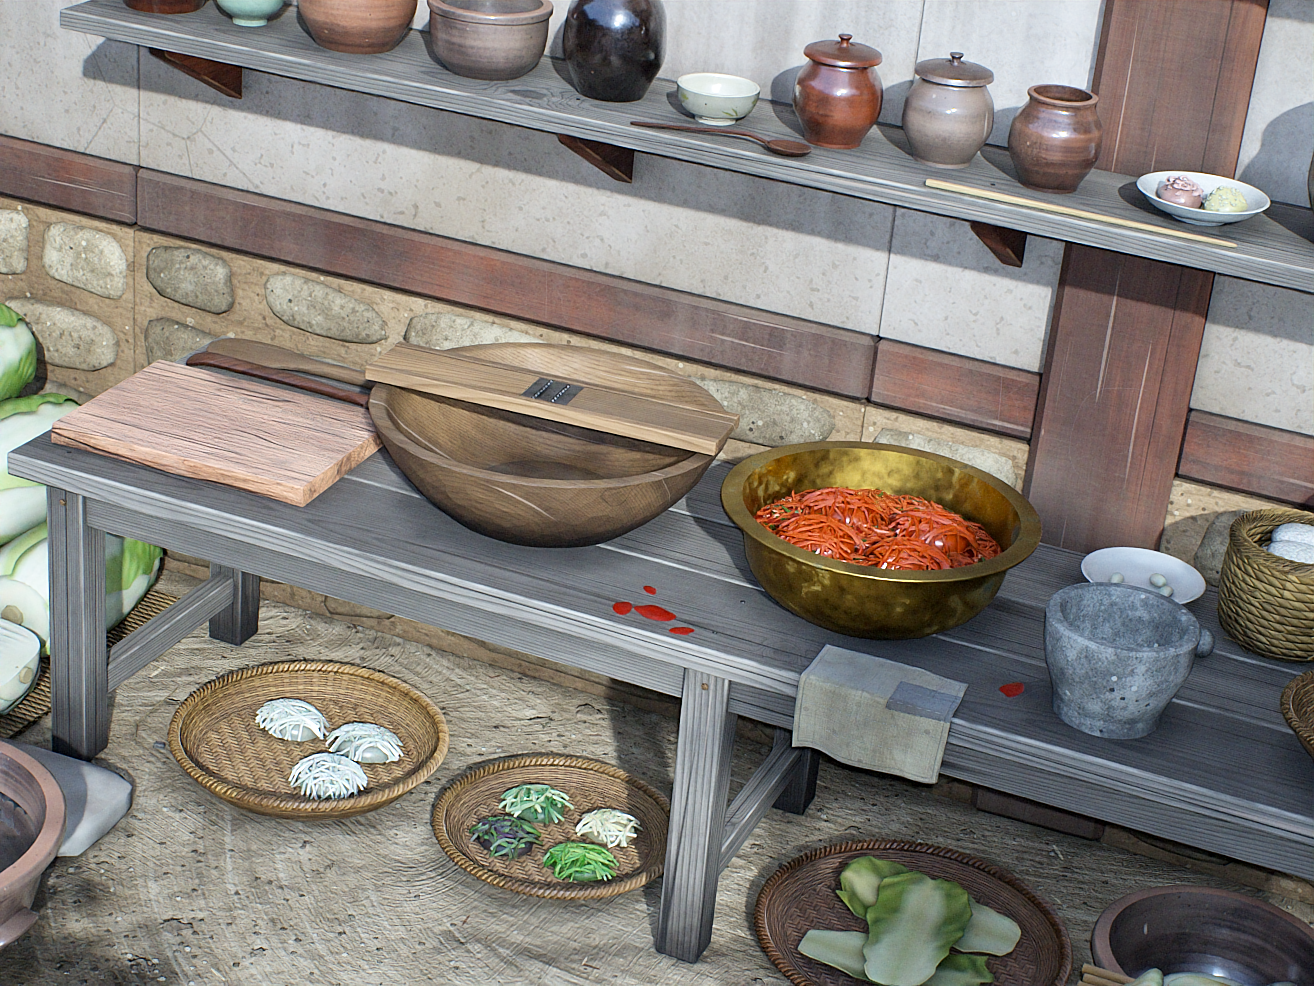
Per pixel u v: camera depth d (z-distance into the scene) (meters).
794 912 3.027
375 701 3.394
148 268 3.517
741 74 3.065
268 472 2.965
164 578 3.704
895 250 3.070
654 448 3.071
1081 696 2.587
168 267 3.493
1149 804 2.606
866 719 2.653
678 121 2.914
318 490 2.981
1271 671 2.783
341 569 2.926
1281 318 2.904
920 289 3.076
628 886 3.008
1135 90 2.842
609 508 2.813
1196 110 2.823
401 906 2.977
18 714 3.287
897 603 2.692
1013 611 2.864
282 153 3.382
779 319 3.159
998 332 3.055
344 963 2.862
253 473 2.959
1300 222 2.765
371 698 3.398
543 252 3.274
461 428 3.086
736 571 2.895
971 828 3.258
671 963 2.920
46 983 2.777
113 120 3.476
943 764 2.691
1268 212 2.789
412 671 3.511
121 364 3.616
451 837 3.101
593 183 3.205
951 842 3.222
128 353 3.603
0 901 2.640
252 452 3.014
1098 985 2.529
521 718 3.417
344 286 3.406
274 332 3.483
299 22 3.180
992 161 2.878
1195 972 2.889
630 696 3.470
